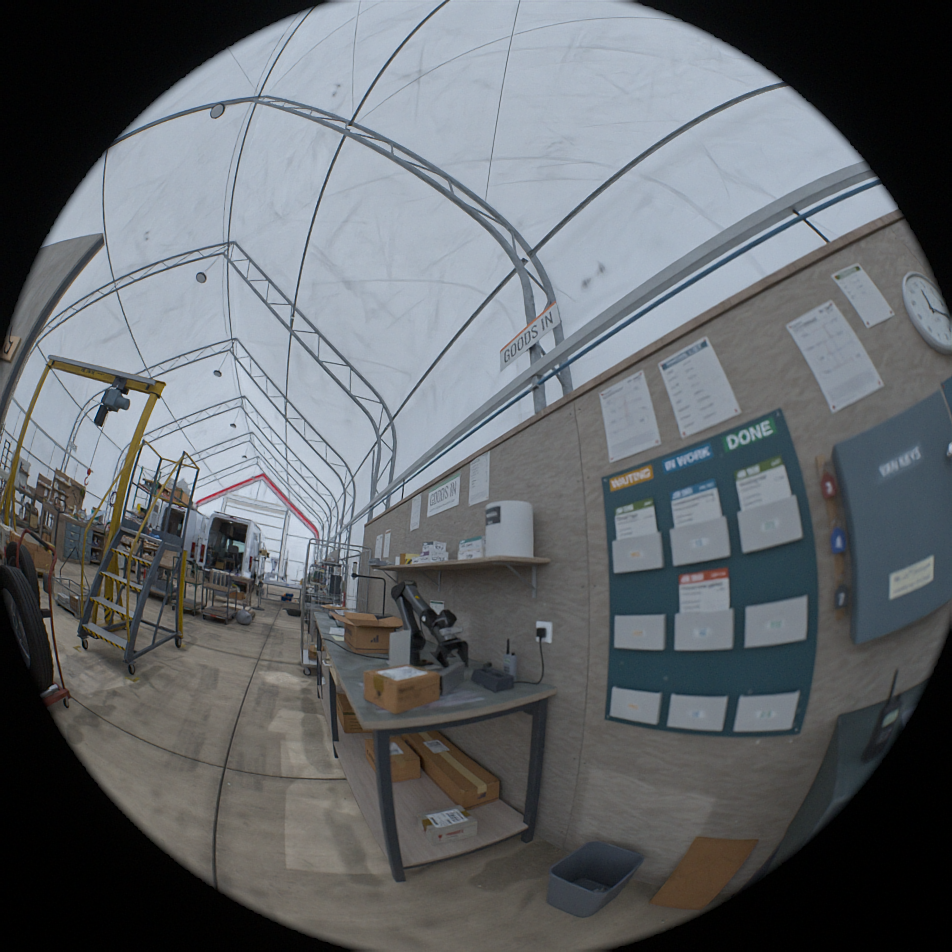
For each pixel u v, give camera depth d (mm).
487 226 2058
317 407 6973
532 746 857
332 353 5152
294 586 8009
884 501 205
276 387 7491
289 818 516
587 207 1778
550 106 1219
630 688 715
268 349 6386
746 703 397
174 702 945
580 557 1053
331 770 1068
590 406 1168
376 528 3676
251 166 2428
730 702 445
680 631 644
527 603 1221
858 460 280
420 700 758
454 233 2647
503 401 1917
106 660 692
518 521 1165
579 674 898
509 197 2121
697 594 645
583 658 909
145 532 2088
